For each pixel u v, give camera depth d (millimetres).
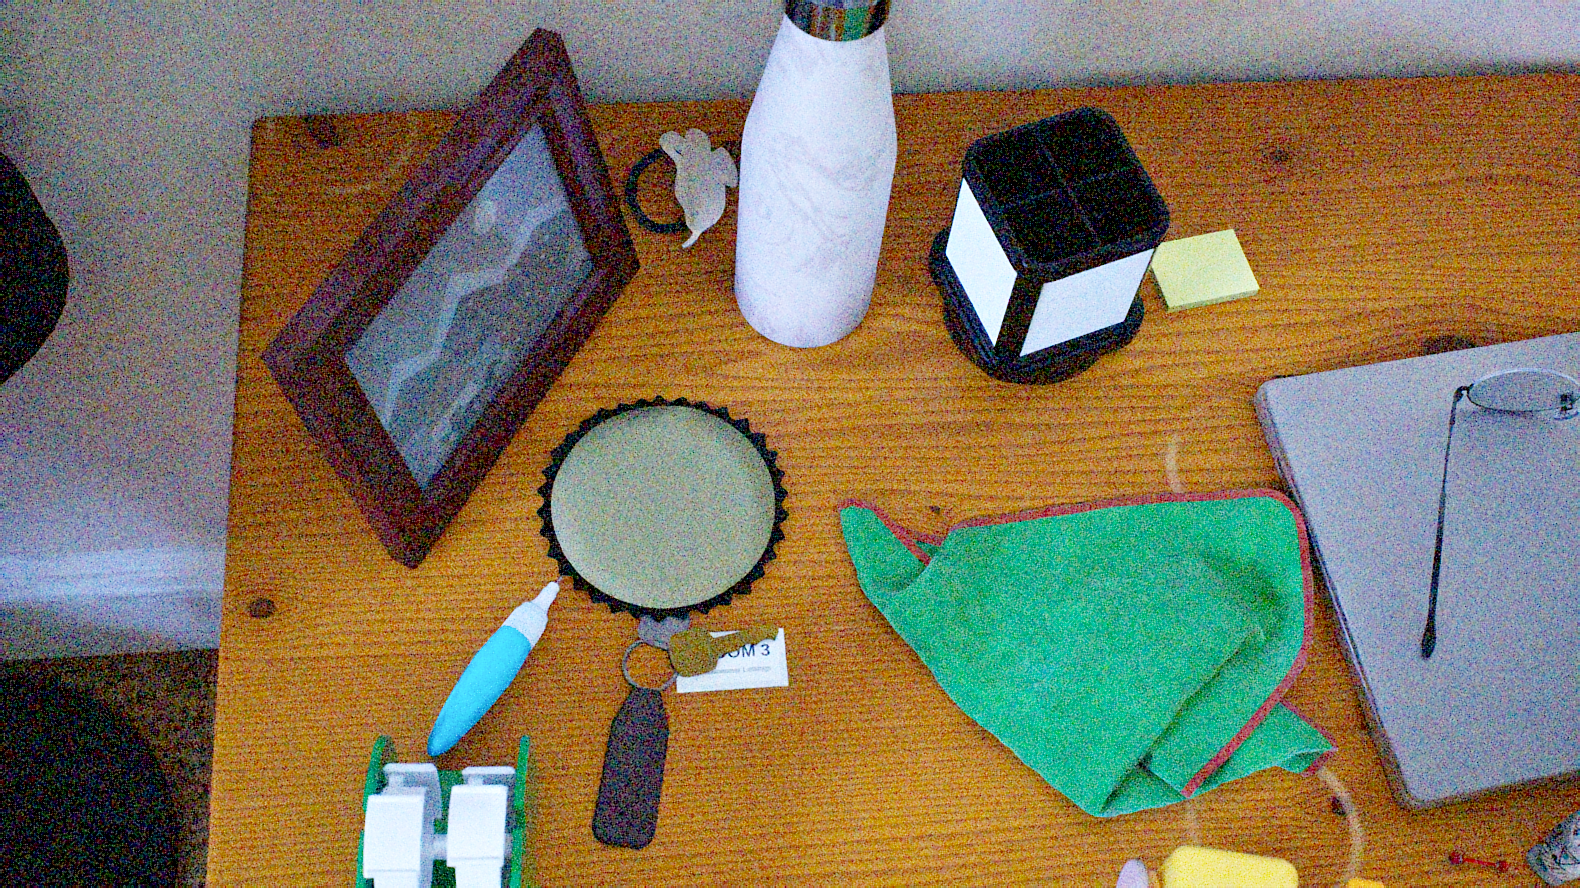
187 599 1500
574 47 961
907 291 925
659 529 850
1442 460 876
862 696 823
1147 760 801
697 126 965
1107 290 850
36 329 903
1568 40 1030
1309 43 1013
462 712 783
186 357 1203
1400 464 874
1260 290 938
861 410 891
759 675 823
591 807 792
